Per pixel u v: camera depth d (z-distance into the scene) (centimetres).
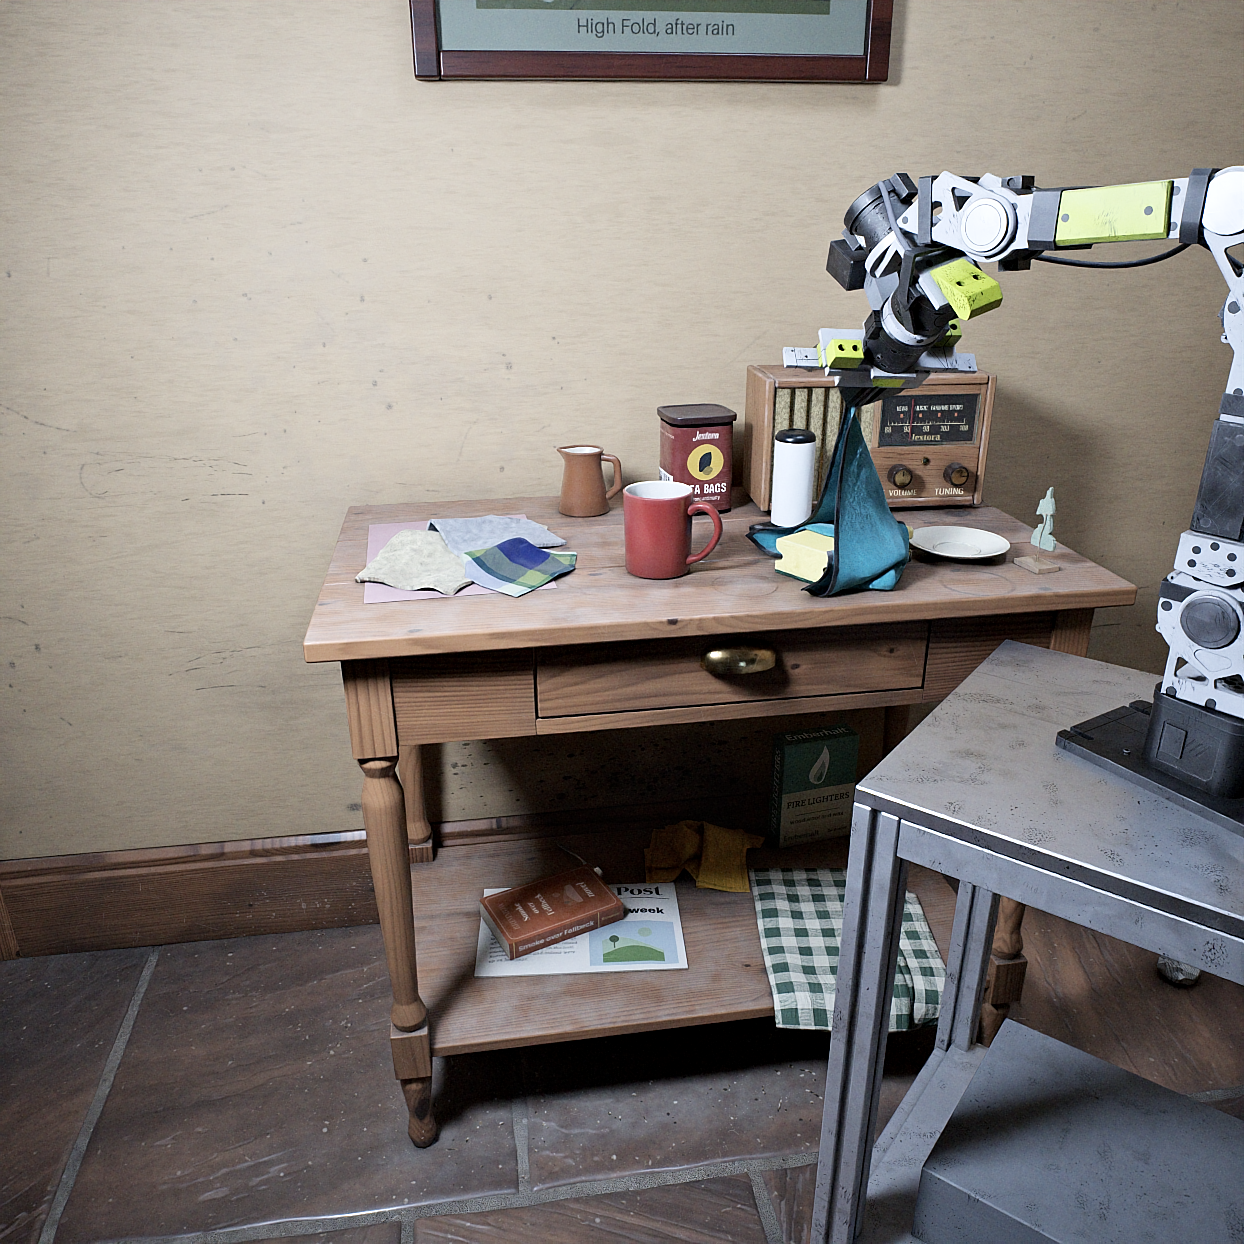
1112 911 72.4
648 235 139.3
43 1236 119.6
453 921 147.1
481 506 143.3
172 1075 142.4
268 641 153.0
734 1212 122.2
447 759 165.1
